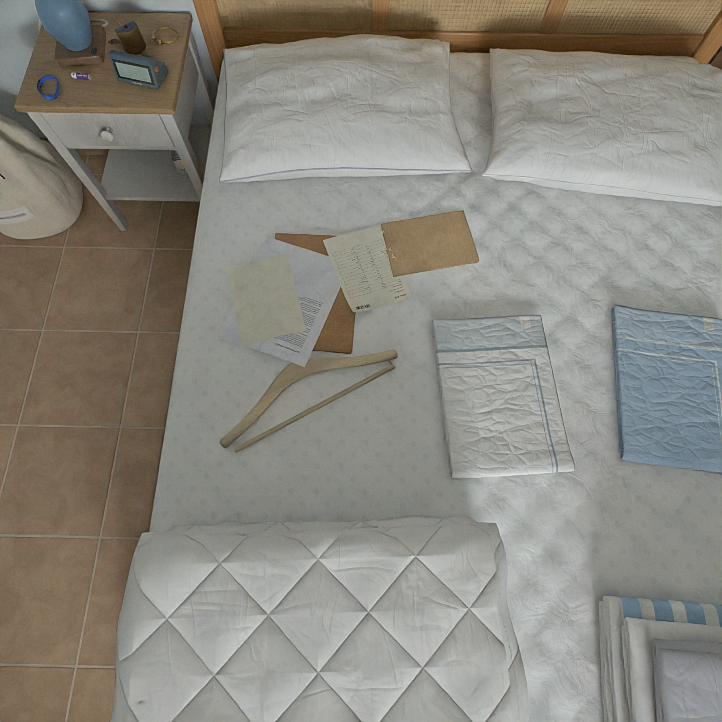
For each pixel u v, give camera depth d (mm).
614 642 848
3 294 1735
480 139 1288
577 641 896
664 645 789
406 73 1209
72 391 1614
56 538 1459
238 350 1085
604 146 1129
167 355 1657
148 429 1571
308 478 994
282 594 740
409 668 707
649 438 995
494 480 992
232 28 1404
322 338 1088
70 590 1410
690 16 1350
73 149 1467
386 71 1211
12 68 1594
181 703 693
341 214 1210
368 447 1013
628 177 1140
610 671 841
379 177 1250
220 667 708
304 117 1160
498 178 1190
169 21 1385
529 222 1205
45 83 1305
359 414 1037
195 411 1039
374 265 1157
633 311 1096
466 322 1090
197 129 1754
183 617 732
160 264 1777
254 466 999
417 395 1050
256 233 1189
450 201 1220
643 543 952
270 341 1076
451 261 1157
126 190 1663
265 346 1072
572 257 1169
